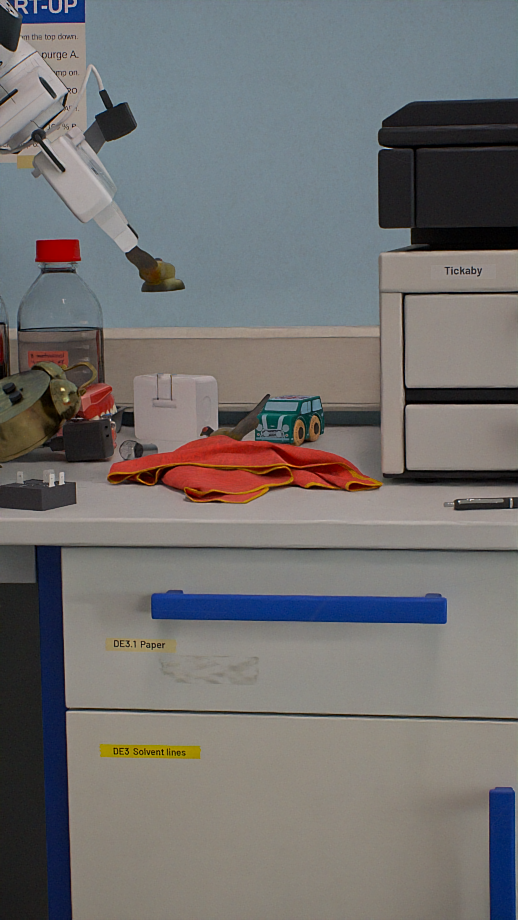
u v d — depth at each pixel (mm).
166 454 1987
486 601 1730
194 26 2431
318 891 1788
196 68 2437
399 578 1740
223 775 1789
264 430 2230
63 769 1851
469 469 1892
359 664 1756
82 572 1787
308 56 2413
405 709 1754
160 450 2226
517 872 1756
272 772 1781
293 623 1761
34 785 2534
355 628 1752
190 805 1798
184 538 1739
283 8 2410
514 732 1740
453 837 1761
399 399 1898
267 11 2414
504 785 1748
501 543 1693
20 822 2543
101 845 1817
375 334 2389
